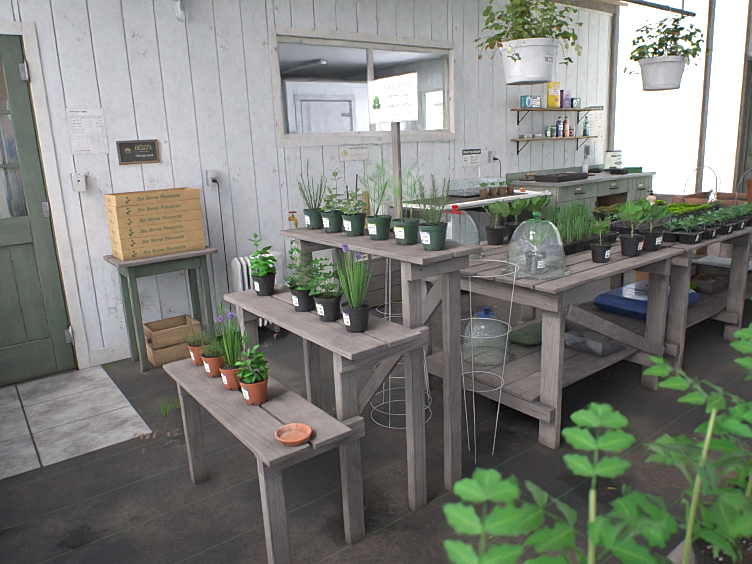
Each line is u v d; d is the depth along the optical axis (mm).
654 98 6365
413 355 1959
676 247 2924
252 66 4024
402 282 1911
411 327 1931
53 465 2516
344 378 1793
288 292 2404
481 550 367
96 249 3603
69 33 3312
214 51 3845
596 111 6598
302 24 4201
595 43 6384
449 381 2095
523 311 3613
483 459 2423
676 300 3047
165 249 3548
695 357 3389
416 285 1914
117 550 1953
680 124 6189
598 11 6306
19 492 2317
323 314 1971
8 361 3402
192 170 3891
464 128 5374
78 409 3069
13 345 3411
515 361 2904
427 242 1884
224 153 4007
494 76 5496
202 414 2958
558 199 5387
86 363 3670
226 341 2032
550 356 2396
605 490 2165
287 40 4203
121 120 3566
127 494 2280
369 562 1851
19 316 3410
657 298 2886
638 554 458
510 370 2794
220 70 3892
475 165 5531
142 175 3711
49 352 3534
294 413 1833
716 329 3845
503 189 5068
